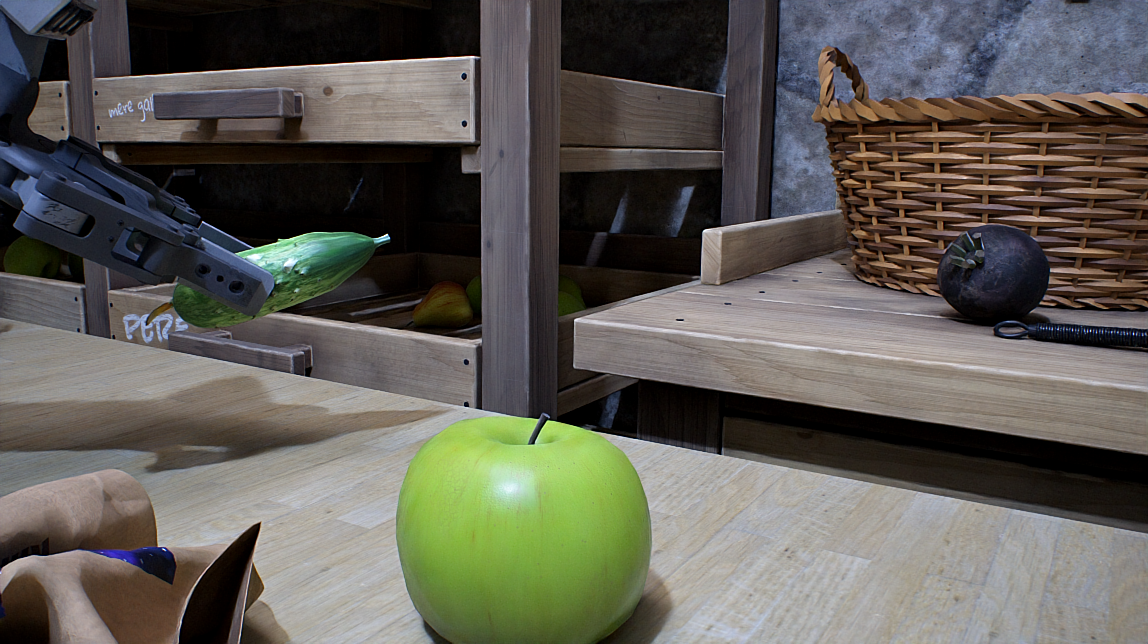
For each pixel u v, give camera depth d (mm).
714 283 762
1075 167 630
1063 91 968
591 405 1333
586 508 263
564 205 1309
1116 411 445
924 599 321
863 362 507
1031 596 323
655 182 1228
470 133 702
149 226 376
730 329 570
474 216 1391
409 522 276
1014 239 581
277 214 1562
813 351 521
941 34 1019
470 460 271
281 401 563
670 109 981
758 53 1064
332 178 1533
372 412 542
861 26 1062
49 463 445
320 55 1511
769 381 537
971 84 1015
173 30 1599
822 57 790
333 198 1538
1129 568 346
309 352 825
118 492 289
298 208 1584
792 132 1123
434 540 266
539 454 271
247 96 763
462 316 1062
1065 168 632
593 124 850
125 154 964
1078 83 959
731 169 1102
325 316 1142
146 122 905
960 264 587
